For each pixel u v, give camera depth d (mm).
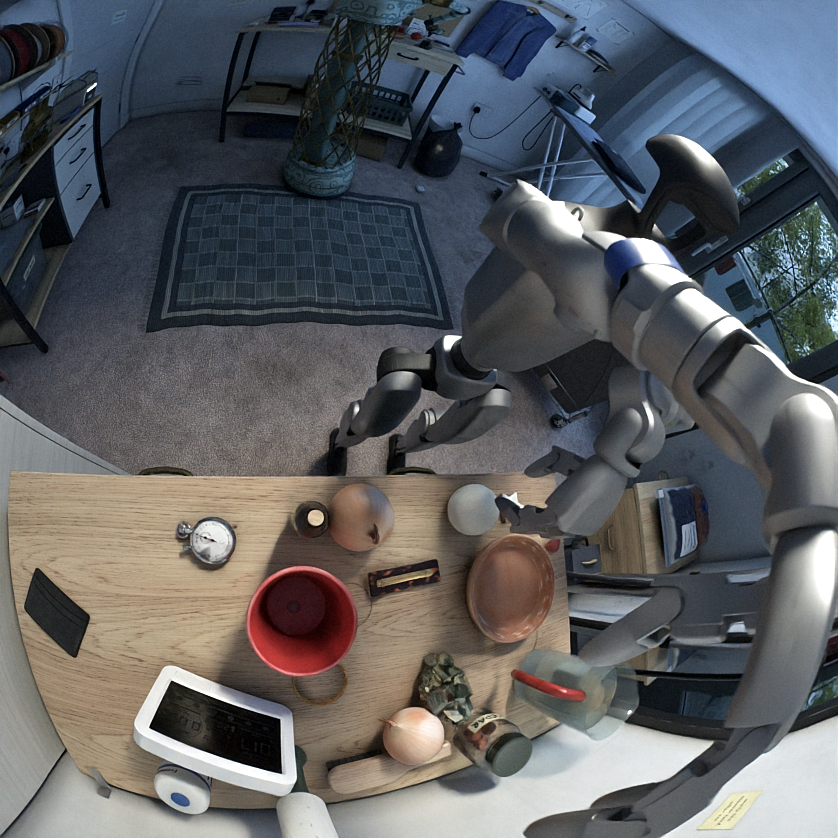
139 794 211
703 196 205
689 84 730
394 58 1127
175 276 1229
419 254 1756
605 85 1412
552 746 421
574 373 1506
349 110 1541
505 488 533
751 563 1051
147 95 1118
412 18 1047
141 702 272
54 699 205
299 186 1515
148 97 1144
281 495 409
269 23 775
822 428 70
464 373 673
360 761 327
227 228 1372
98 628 279
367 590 417
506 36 1129
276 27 763
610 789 265
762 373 107
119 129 1212
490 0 805
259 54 1177
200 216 1332
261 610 333
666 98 997
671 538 1199
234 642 342
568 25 892
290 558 394
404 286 1655
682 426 349
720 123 737
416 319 1627
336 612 356
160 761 227
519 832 233
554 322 433
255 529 387
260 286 1369
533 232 240
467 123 1990
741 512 1213
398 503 462
